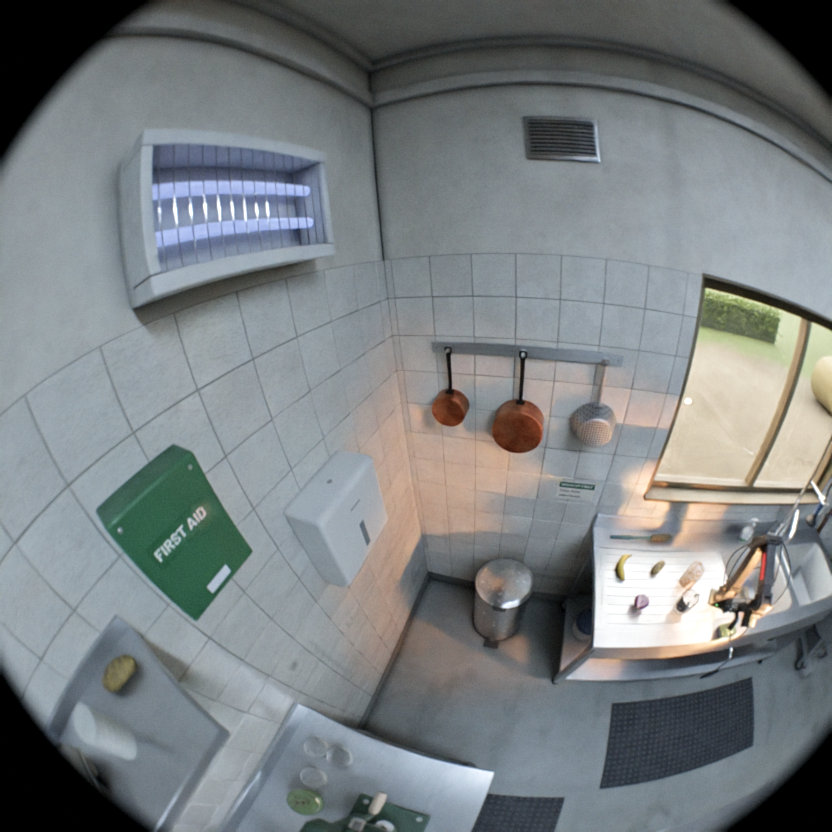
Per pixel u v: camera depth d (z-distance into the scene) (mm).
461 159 796
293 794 343
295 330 705
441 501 1611
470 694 1316
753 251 576
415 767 533
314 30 329
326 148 632
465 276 1008
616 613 945
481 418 1278
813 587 622
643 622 876
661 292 804
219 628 473
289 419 719
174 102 197
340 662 963
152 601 331
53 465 189
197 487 397
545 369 1086
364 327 1008
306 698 730
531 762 869
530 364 1096
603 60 423
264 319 599
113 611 243
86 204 158
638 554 1169
